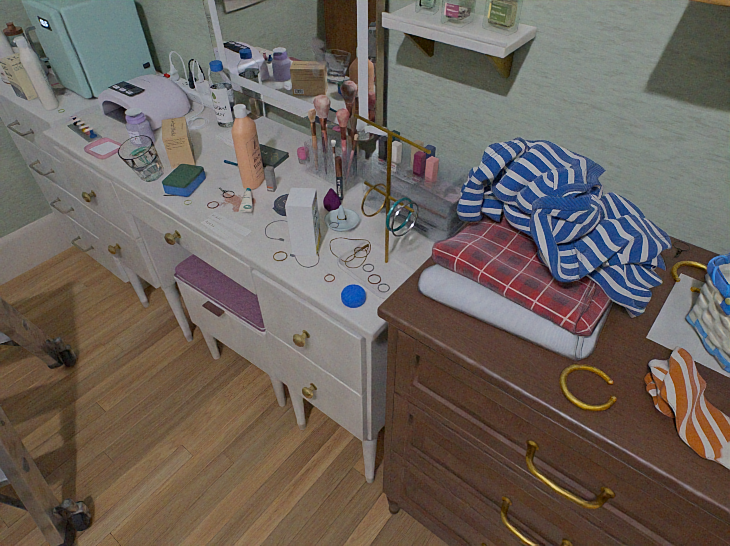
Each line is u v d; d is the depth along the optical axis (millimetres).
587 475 734
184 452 1543
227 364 1773
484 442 861
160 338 1859
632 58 834
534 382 705
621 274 718
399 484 1213
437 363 817
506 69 955
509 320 753
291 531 1377
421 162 1009
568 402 682
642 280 733
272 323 1170
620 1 801
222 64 1362
